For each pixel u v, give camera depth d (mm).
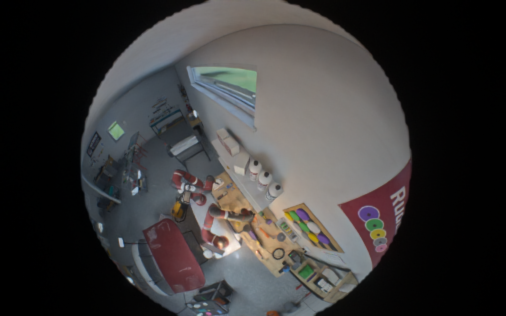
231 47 350
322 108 254
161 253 983
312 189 494
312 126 327
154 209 2161
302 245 1092
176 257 1006
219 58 486
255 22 136
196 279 845
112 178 2566
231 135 1155
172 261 947
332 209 407
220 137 964
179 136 3739
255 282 1327
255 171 698
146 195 2363
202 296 782
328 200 414
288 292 1054
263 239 1239
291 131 433
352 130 199
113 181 2484
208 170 2872
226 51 397
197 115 2592
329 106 229
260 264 1590
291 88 303
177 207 1965
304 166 473
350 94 150
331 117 244
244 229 1228
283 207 992
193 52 685
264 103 470
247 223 1375
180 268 905
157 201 2301
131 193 2326
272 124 515
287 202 851
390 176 103
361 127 168
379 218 140
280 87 338
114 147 2363
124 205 2023
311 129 338
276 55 245
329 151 312
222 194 1590
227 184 1713
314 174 436
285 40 174
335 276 421
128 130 2665
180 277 799
